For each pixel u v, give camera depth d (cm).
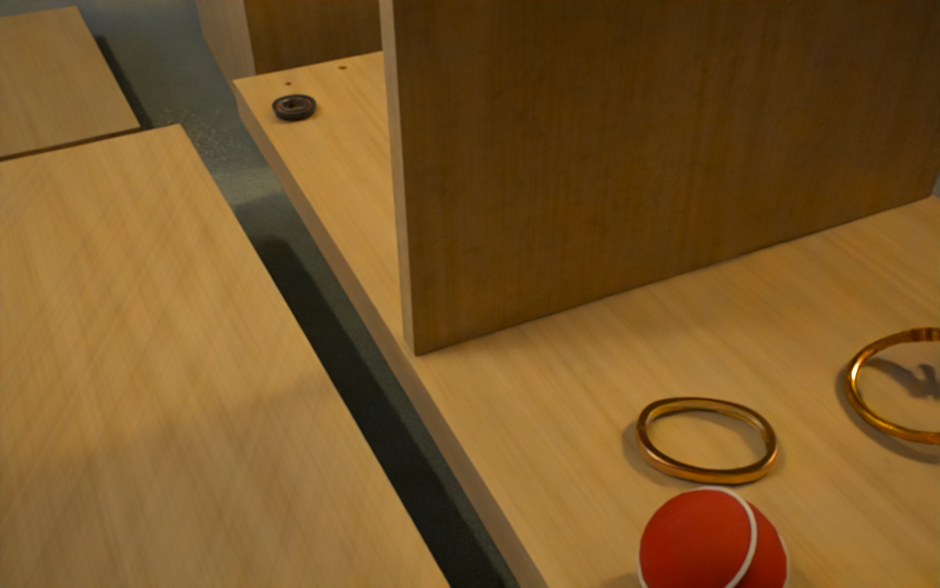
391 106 45.6
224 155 98.2
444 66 44.4
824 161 59.5
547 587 42.8
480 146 47.8
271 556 45.4
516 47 45.4
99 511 47.7
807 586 42.6
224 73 110.7
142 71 113.2
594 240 55.0
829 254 61.4
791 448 48.7
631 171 53.2
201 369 55.5
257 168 96.2
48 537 46.6
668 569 38.2
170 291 61.2
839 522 45.2
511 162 49.2
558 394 51.9
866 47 55.3
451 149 47.2
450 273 51.8
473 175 48.7
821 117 57.1
